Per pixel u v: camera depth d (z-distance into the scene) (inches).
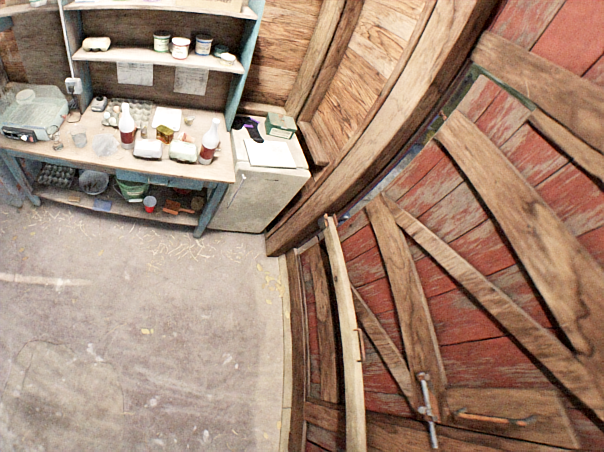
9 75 71.77
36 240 66.75
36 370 38.96
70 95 72.93
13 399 32.44
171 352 43.35
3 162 63.19
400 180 24.22
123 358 42.63
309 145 48.27
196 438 26.72
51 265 60.96
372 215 28.59
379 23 27.26
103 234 68.85
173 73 55.66
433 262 14.64
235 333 45.18
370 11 29.11
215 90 56.23
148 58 46.07
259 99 59.14
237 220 60.85
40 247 65.06
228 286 54.91
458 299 9.34
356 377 16.44
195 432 27.87
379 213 27.01
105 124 55.27
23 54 60.03
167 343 45.12
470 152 12.05
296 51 47.22
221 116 58.31
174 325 48.47
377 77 29.28
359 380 15.91
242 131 53.87
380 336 17.77
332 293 33.54
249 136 52.50
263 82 55.39
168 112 58.76
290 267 51.93
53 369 39.66
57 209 75.45
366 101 32.43
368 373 16.45
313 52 43.11
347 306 25.42
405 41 21.84
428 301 13.19
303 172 43.72
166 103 62.45
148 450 25.31
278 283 53.33
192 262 61.18
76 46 49.88
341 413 15.71
